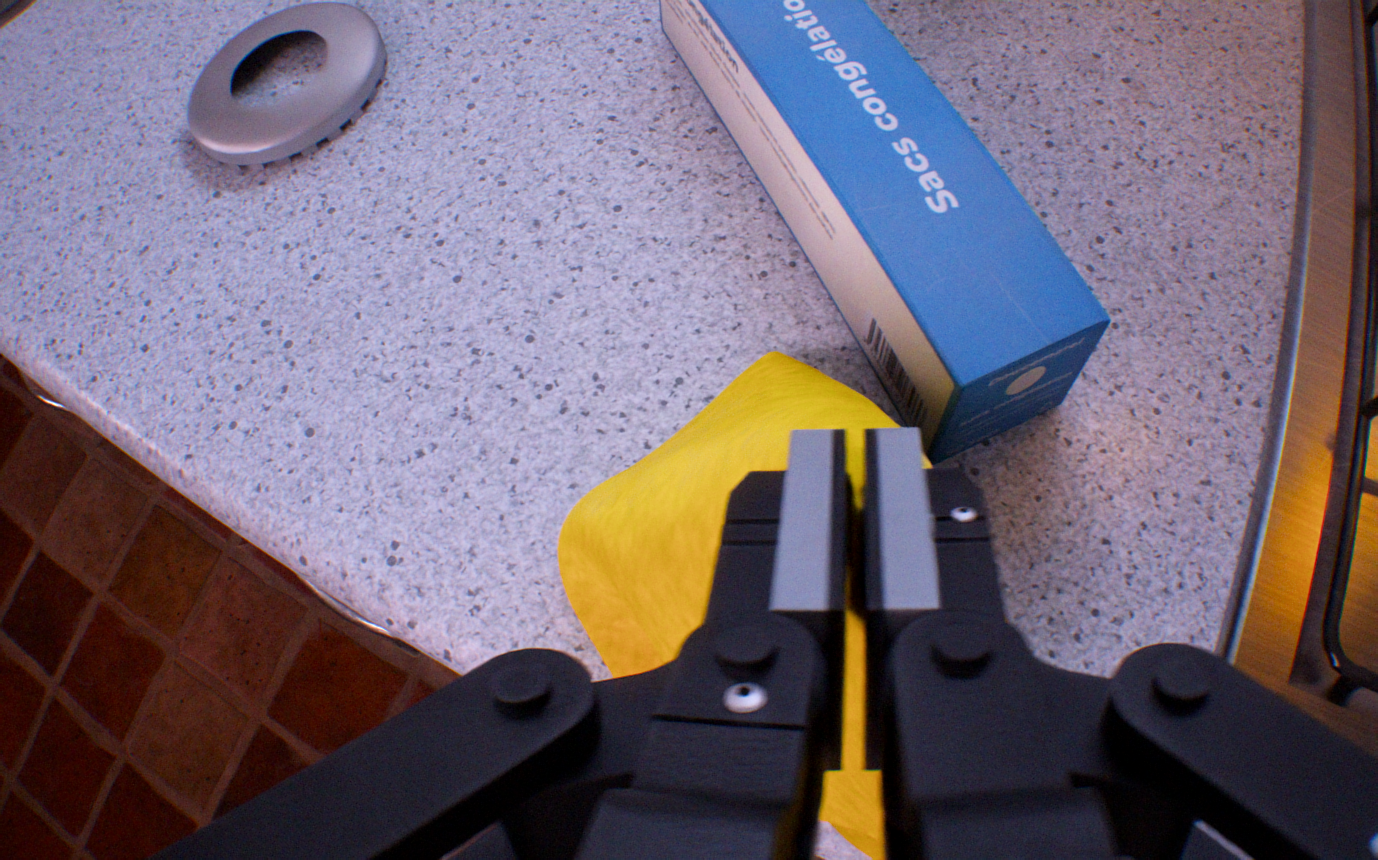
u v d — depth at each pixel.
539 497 0.290
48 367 0.322
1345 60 0.366
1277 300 0.314
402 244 0.336
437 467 0.296
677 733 0.072
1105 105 0.358
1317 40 0.372
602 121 0.359
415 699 1.138
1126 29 0.381
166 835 1.046
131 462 1.301
